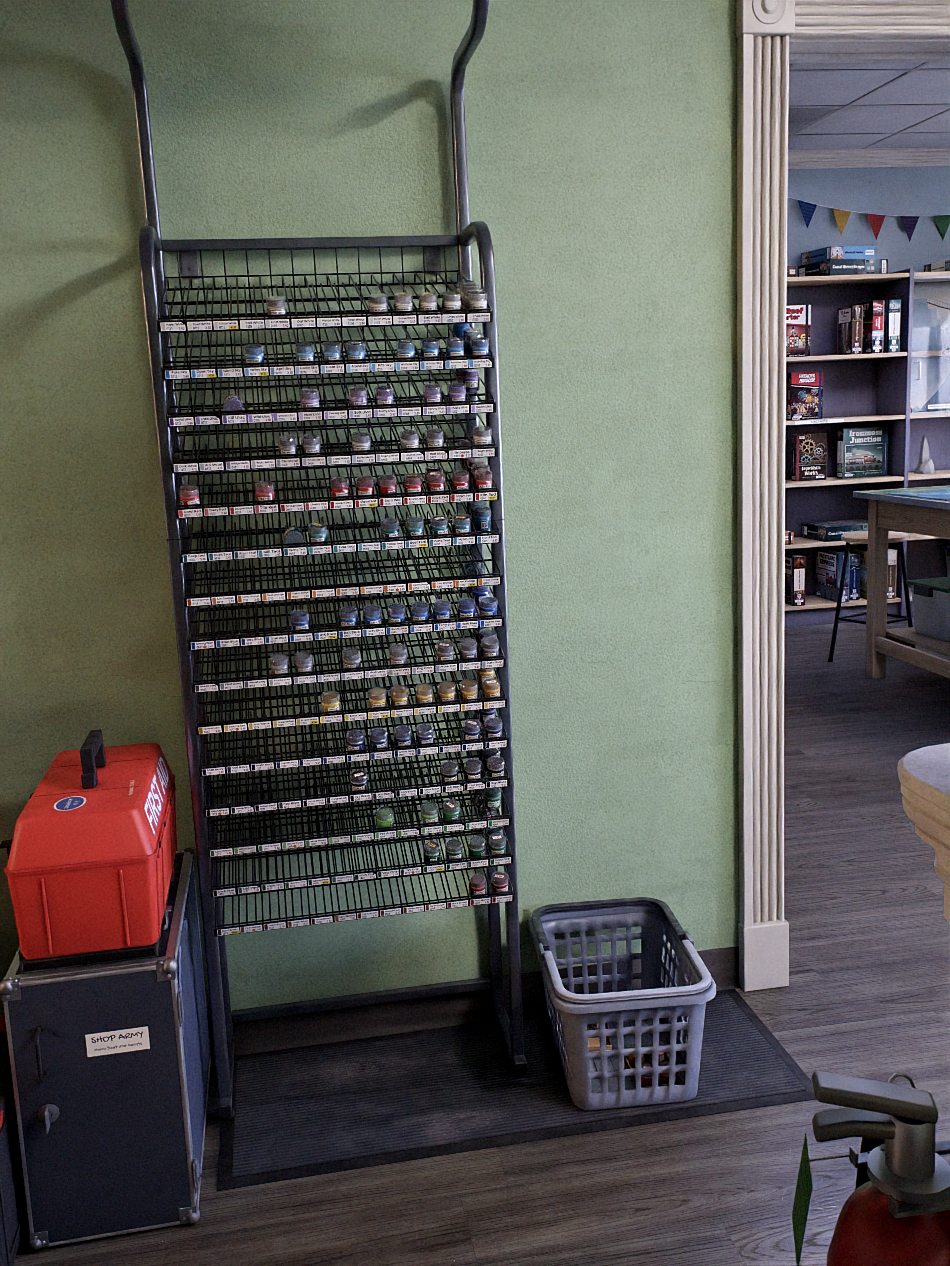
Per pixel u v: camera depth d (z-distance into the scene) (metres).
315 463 2.067
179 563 2.148
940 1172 0.805
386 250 2.374
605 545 2.562
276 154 2.306
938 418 7.367
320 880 2.214
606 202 2.436
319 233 2.345
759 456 2.581
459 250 2.365
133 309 2.308
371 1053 2.574
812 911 3.191
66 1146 1.998
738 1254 1.939
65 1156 2.001
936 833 0.802
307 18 2.275
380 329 2.233
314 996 2.622
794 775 4.332
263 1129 2.322
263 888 2.198
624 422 2.523
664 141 2.435
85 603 2.388
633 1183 2.121
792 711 5.206
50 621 2.382
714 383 2.543
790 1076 2.420
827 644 6.559
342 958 2.619
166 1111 2.019
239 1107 2.399
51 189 2.246
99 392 2.323
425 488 2.117
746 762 2.681
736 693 2.678
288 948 2.592
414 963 2.651
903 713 5.097
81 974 1.953
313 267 2.354
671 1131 2.265
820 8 2.428
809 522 7.334
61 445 2.328
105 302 2.297
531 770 2.622
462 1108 2.358
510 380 2.463
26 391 2.299
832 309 7.122
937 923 3.092
